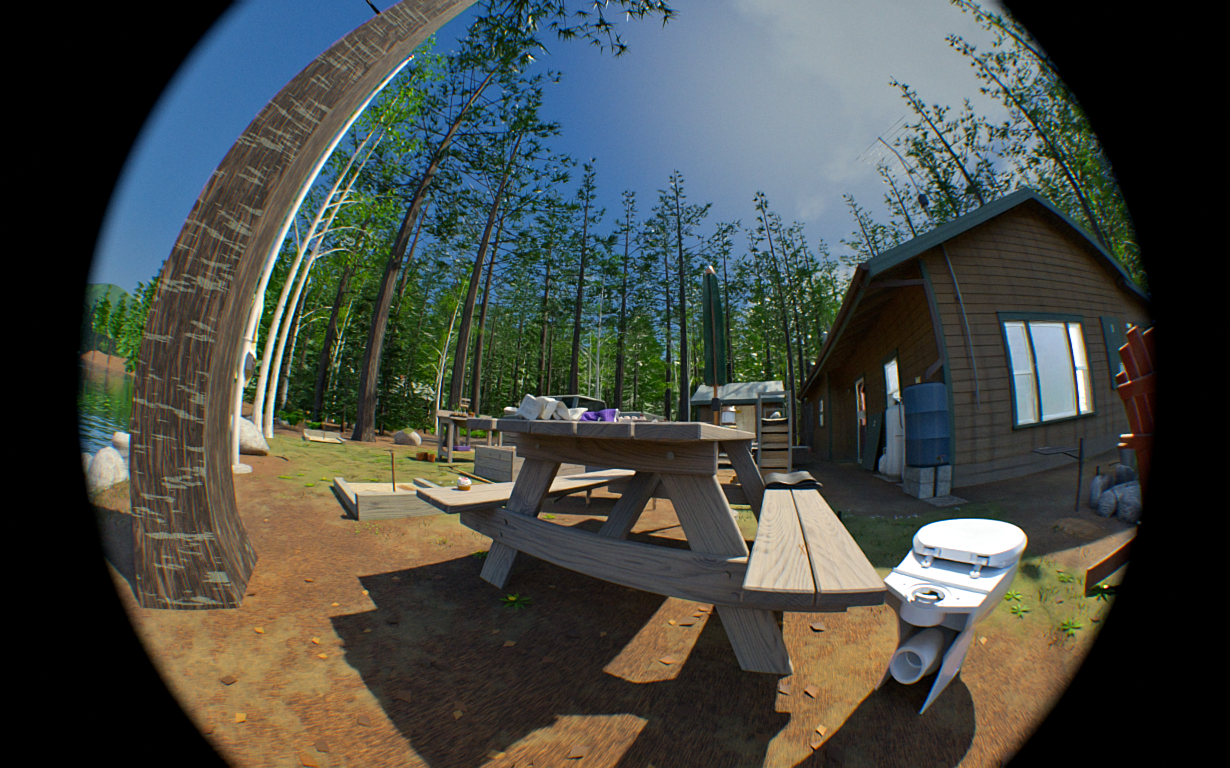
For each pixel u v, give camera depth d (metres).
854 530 1.625
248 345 1.429
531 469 1.077
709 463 0.740
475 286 9.542
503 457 3.857
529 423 0.774
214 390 0.396
